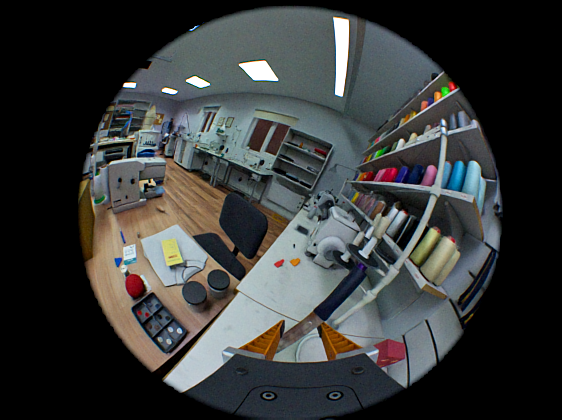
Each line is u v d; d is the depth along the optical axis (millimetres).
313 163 2344
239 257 1295
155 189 447
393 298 352
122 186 194
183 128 3031
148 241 246
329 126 2058
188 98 2519
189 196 1803
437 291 117
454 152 128
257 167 2308
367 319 316
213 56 574
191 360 62
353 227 485
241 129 2533
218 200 2181
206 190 2296
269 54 714
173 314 154
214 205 1969
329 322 283
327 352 61
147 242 240
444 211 205
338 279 504
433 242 172
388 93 725
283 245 582
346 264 336
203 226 1414
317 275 483
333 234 516
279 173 2271
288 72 1137
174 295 202
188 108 2739
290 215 2782
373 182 712
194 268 318
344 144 2092
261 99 2181
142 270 175
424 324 118
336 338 69
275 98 2107
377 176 711
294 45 491
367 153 1308
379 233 234
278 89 1797
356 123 1879
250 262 1307
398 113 517
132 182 242
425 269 154
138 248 210
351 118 1873
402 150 436
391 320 275
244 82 1642
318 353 180
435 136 144
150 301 129
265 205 2881
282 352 169
